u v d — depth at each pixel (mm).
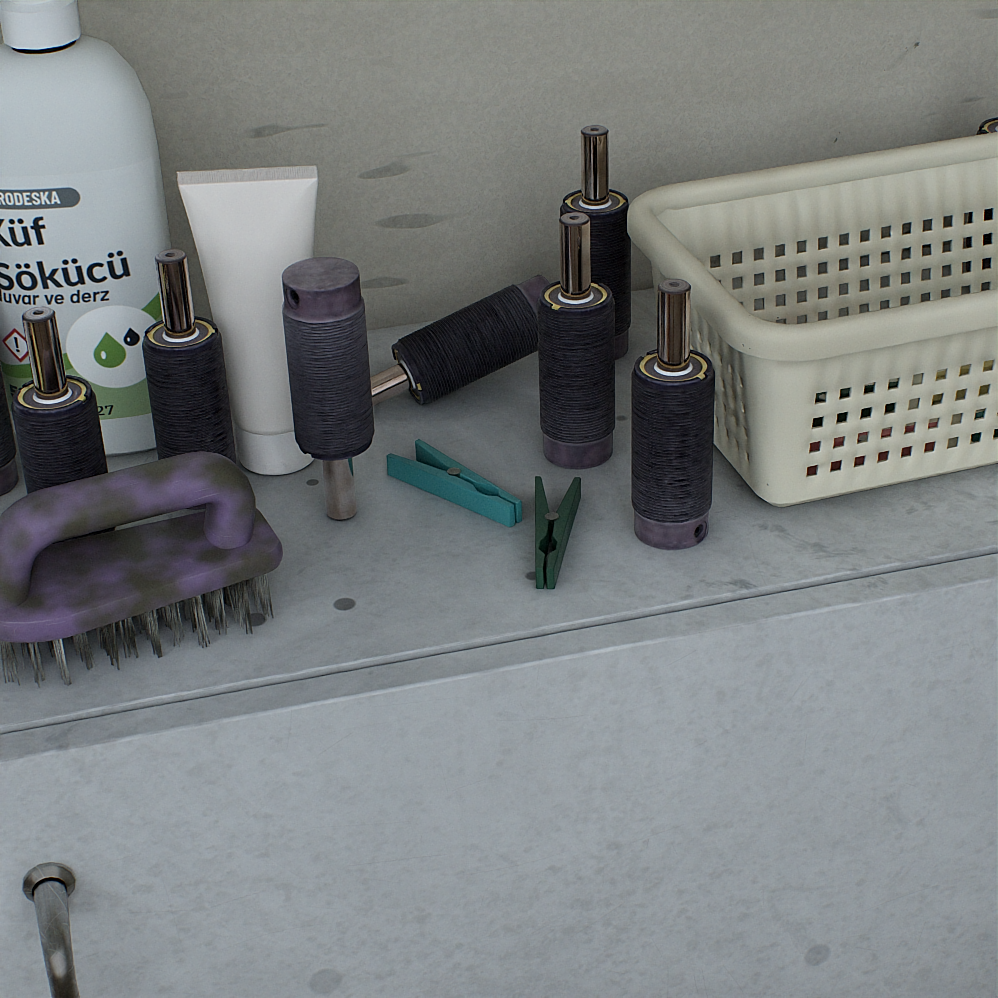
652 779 872
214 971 864
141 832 815
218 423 912
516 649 831
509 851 872
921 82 1106
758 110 1089
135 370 949
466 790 848
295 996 883
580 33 1040
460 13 1018
